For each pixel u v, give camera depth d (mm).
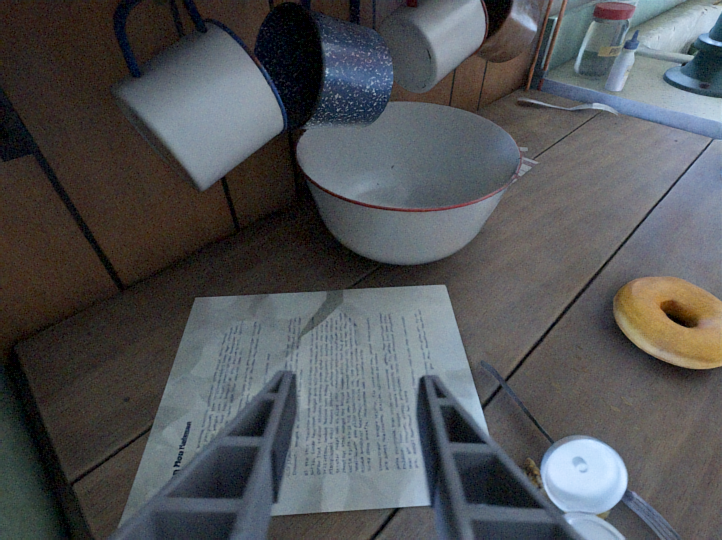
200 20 250
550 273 465
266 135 287
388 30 394
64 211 379
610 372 370
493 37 428
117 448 325
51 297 410
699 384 361
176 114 240
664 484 302
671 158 654
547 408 345
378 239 394
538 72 855
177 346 396
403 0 542
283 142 517
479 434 86
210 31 255
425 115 526
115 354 390
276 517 288
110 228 417
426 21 366
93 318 423
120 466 315
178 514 68
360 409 344
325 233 523
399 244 394
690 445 322
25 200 354
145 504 69
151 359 385
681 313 396
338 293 443
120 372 375
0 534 229
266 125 279
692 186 593
